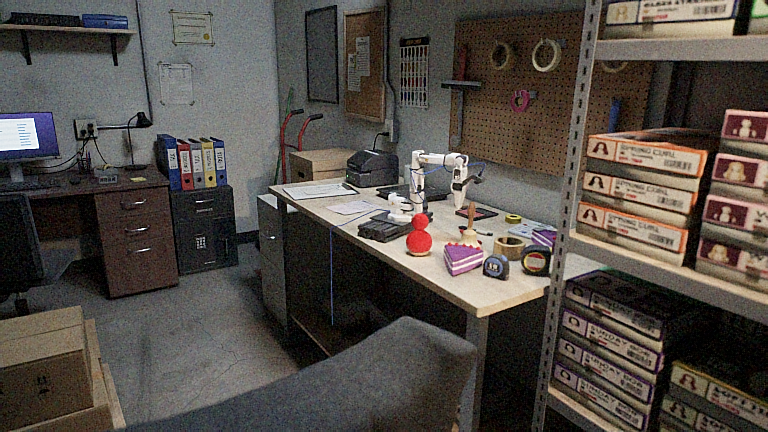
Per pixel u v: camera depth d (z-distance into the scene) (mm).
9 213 2164
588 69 1154
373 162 2399
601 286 1299
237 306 3087
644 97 1501
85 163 3370
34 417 1457
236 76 3764
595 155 1208
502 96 1973
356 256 2898
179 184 3421
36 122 2986
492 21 1958
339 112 3171
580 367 1344
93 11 3174
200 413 828
